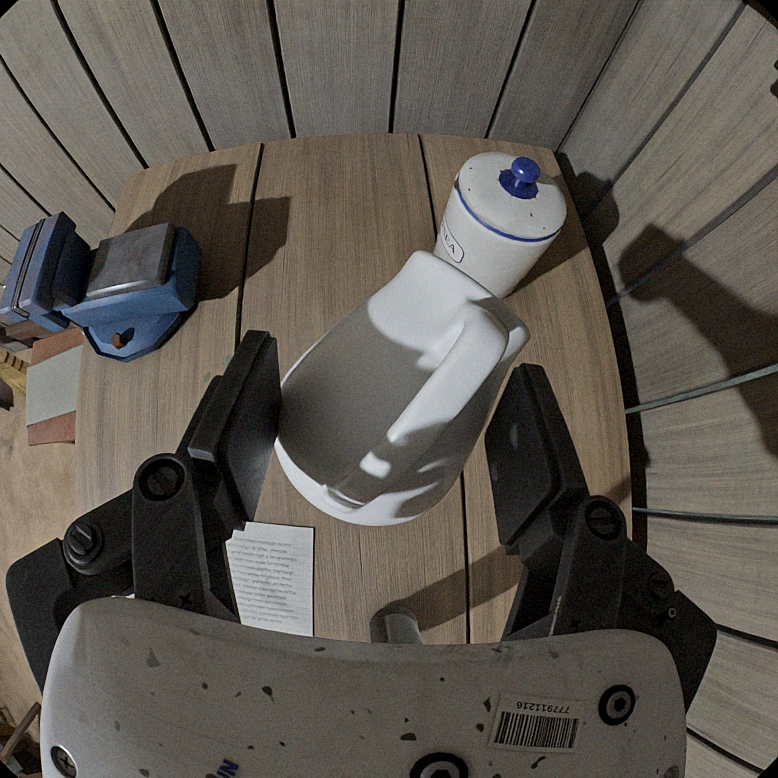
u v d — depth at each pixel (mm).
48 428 721
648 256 376
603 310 406
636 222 384
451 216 304
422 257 97
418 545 344
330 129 495
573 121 461
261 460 88
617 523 63
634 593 55
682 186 282
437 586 336
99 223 587
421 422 70
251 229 402
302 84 396
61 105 267
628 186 380
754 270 211
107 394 354
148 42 244
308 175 422
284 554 334
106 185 488
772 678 107
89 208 530
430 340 91
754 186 181
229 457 64
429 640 324
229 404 69
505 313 91
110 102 316
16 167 325
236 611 63
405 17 294
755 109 129
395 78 498
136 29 212
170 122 405
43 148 327
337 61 362
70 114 295
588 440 373
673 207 308
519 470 82
